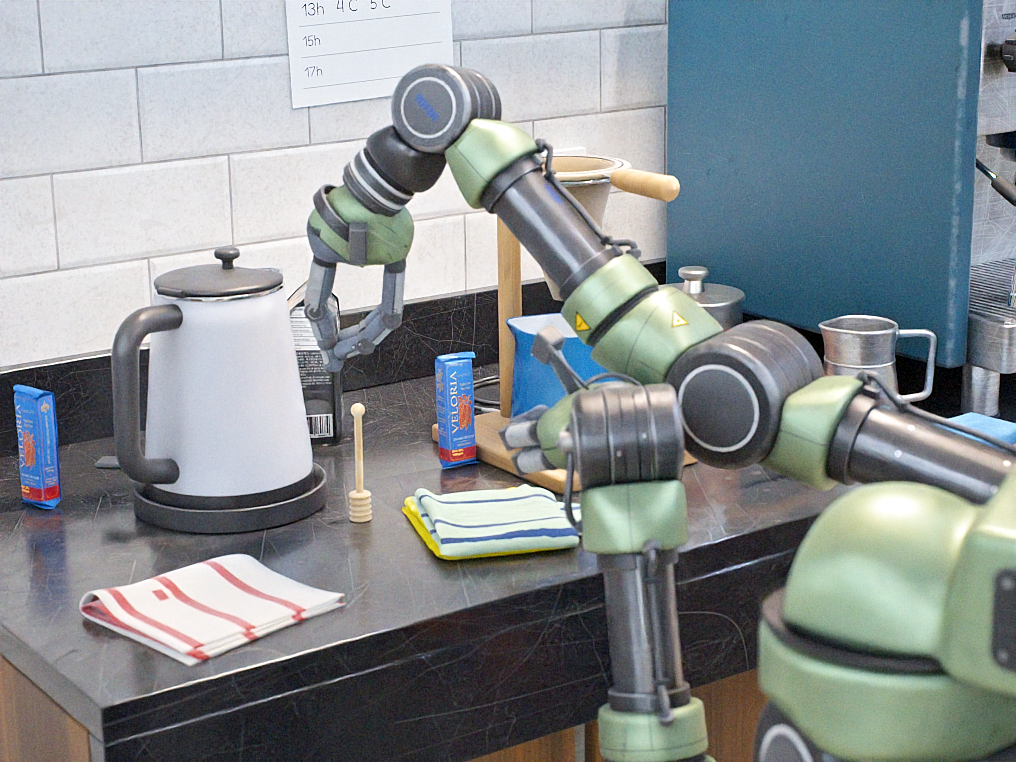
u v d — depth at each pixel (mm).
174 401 1775
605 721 1404
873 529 987
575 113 2362
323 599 1600
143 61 2033
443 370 1923
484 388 2238
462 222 2302
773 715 1056
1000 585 915
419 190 1640
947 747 976
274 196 2153
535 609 1639
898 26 2027
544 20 2308
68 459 2003
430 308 2273
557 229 1580
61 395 2034
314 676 1526
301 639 1540
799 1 2141
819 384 1507
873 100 2074
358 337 1718
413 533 1772
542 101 2331
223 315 1754
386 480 1921
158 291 1762
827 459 1482
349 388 2233
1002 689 930
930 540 979
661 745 1384
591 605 1674
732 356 1490
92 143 2020
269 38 2109
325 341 1724
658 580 1386
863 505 1005
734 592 1768
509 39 2285
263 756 1515
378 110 2205
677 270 2392
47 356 2042
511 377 2046
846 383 1488
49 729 1525
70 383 2037
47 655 1518
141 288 2086
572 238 1579
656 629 1389
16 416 1845
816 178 2165
